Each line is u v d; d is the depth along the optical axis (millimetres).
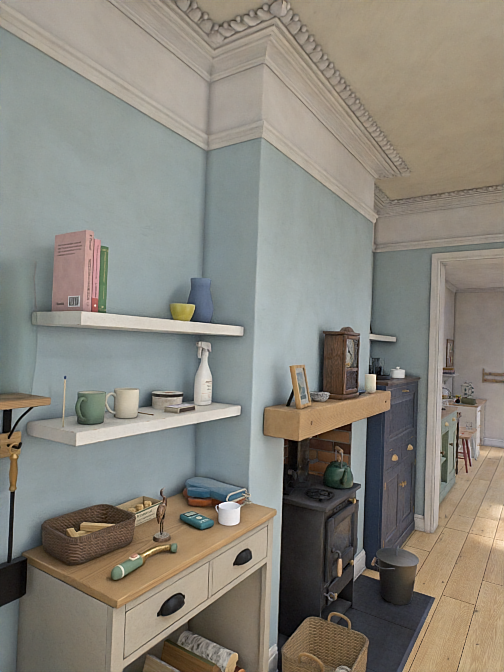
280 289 2098
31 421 1399
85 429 1305
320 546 2268
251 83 1973
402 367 3974
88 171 1563
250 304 1936
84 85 1543
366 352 3124
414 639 2374
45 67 1423
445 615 2609
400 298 4004
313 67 2053
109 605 1166
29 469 1406
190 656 1703
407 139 2752
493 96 2260
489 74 2083
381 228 4119
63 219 1486
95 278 1341
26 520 1401
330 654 2138
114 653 1161
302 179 2261
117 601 1149
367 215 3046
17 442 1355
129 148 1713
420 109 2406
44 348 1439
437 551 3443
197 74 2033
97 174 1594
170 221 1907
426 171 3230
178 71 1929
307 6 1707
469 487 5114
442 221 3834
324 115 2413
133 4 1681
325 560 2281
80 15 1524
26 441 1396
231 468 1962
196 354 2067
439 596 2810
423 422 3863
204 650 1789
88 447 1586
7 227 1333
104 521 1567
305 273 2311
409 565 2664
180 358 1977
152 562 1351
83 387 1564
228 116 2036
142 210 1774
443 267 3918
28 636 1351
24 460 1392
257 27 1808
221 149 2052
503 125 2542
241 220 1977
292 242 2186
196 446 2073
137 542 1482
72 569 1293
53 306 1389
